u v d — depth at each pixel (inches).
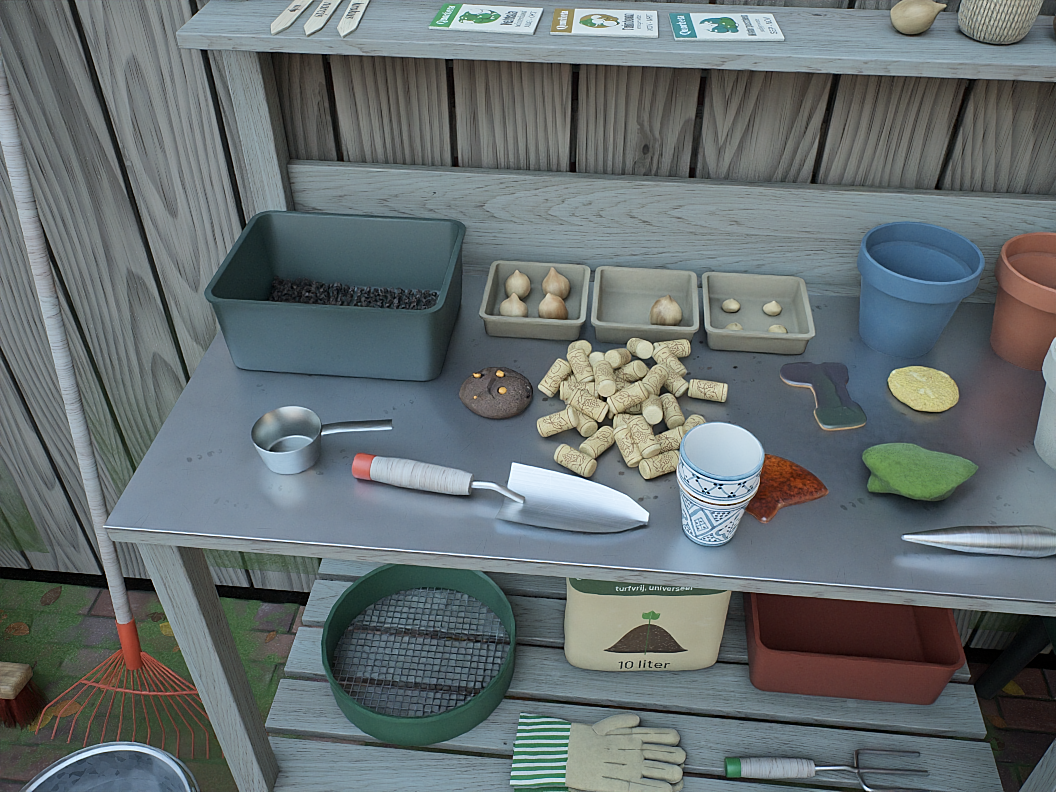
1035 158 46.21
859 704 58.18
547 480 39.02
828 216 48.23
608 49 38.76
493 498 38.92
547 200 49.27
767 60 38.38
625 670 59.58
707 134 47.11
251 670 71.69
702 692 58.82
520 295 48.77
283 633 74.50
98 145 51.01
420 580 64.31
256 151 48.03
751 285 49.22
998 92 44.32
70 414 54.22
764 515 37.83
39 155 51.79
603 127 47.43
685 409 43.11
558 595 64.94
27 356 61.67
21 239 55.60
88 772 56.74
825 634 61.87
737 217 48.79
